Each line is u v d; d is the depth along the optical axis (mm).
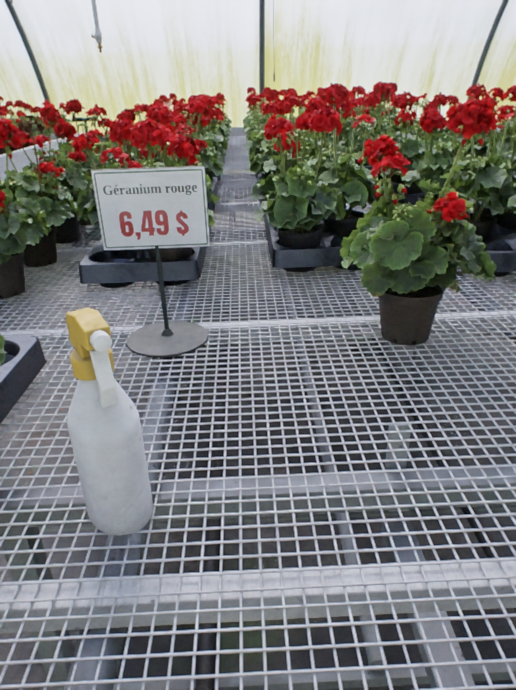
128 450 496
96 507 524
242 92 5511
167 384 815
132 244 876
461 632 1251
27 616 474
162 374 920
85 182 1514
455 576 488
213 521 1195
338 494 705
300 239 1226
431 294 883
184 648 1236
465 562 494
